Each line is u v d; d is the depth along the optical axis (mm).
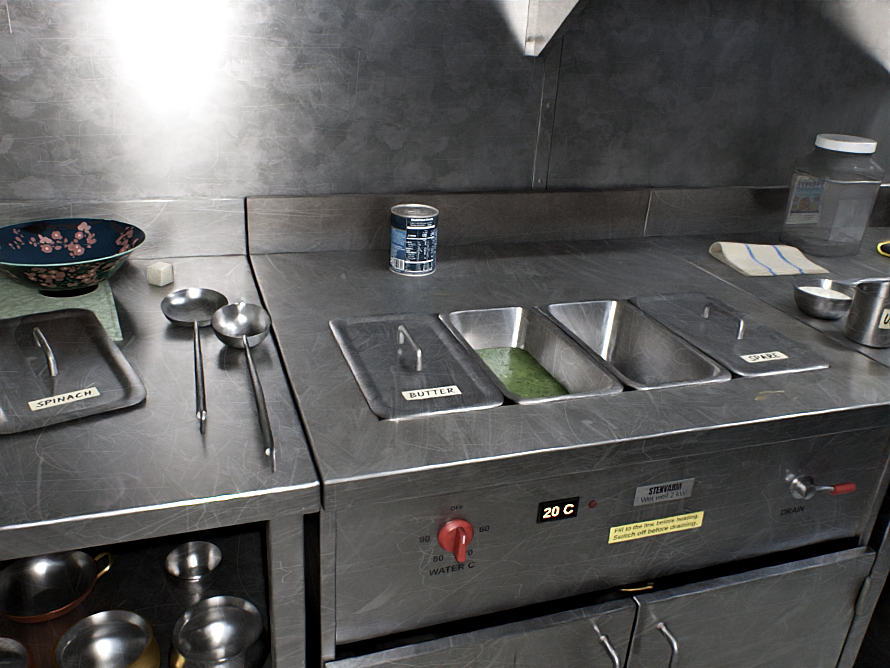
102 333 1072
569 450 890
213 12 1298
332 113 1430
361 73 1418
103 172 1342
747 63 1676
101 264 1145
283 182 1452
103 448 829
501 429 917
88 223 1306
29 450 818
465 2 1427
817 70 1743
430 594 964
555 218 1644
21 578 1101
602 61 1563
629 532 1036
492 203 1581
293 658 902
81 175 1333
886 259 1697
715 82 1669
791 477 1103
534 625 1009
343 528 876
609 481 985
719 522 1091
